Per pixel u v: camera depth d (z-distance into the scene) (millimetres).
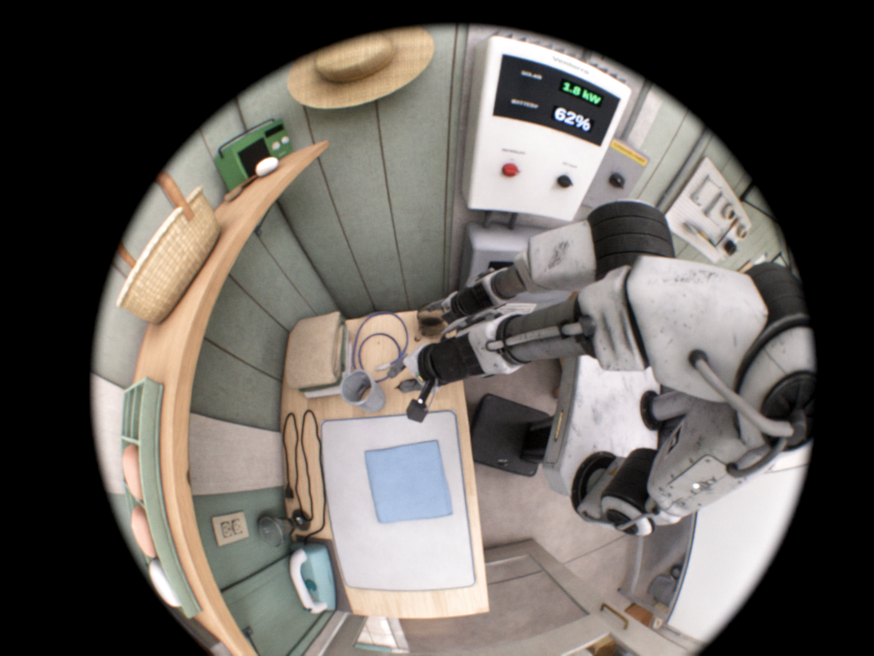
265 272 493
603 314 107
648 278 75
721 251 505
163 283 76
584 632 333
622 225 115
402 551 506
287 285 635
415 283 1088
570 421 354
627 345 99
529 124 253
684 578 503
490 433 1261
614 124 170
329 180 450
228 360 373
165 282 78
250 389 460
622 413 358
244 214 161
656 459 166
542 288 241
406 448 585
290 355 496
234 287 365
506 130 280
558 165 365
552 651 297
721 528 404
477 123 269
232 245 146
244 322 429
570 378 402
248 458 399
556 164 363
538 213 550
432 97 235
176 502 66
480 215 705
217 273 135
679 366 78
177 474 78
